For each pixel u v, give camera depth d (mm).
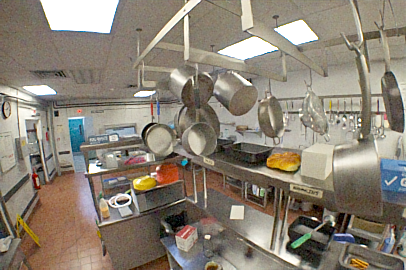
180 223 1716
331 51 1745
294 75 2958
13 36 756
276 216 669
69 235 1977
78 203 3038
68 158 4866
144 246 1598
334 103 2411
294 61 2339
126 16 1030
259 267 736
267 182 566
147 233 1627
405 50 1176
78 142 7581
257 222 941
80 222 2388
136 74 2824
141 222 1587
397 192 276
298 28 1294
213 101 5030
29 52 1100
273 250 684
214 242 1067
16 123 2153
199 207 1178
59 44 1170
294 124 3079
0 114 1586
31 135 3985
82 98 4927
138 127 6587
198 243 1156
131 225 1515
